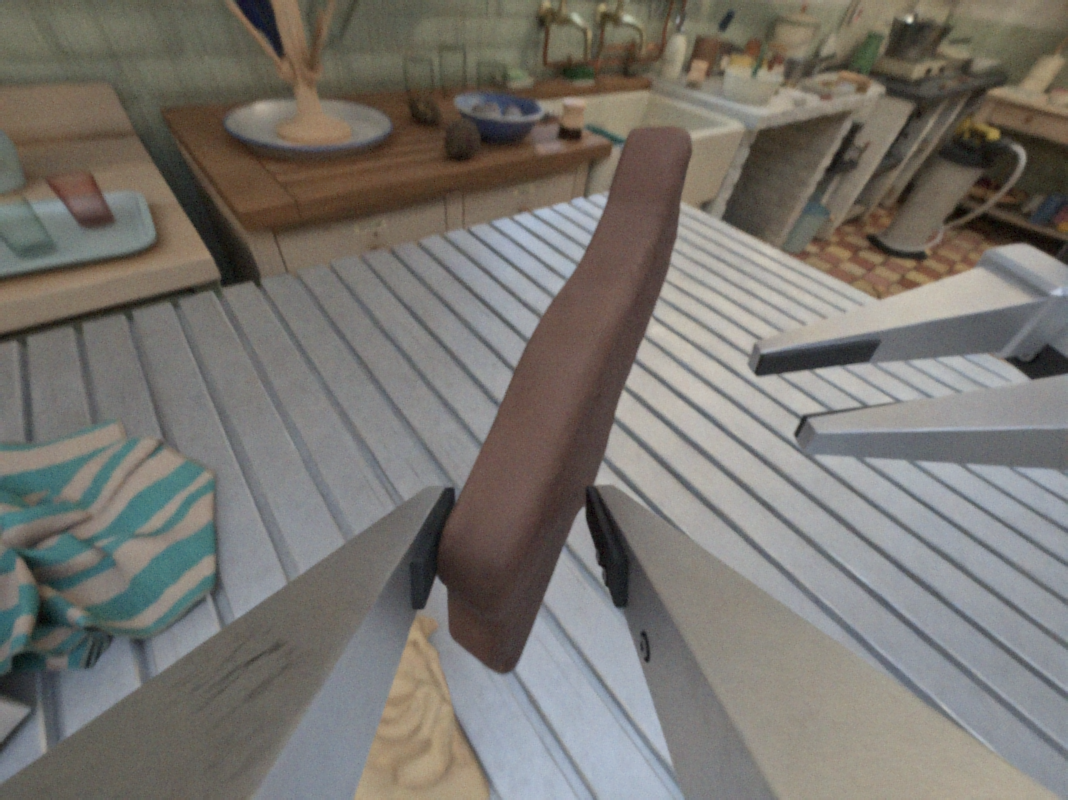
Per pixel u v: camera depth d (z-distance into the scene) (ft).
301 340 1.588
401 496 1.205
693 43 6.080
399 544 0.216
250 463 1.229
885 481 1.406
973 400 0.322
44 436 1.220
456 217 3.257
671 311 1.951
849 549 1.226
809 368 0.406
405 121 3.478
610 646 0.997
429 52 4.068
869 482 1.397
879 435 0.324
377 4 3.599
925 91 7.851
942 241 10.476
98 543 0.994
